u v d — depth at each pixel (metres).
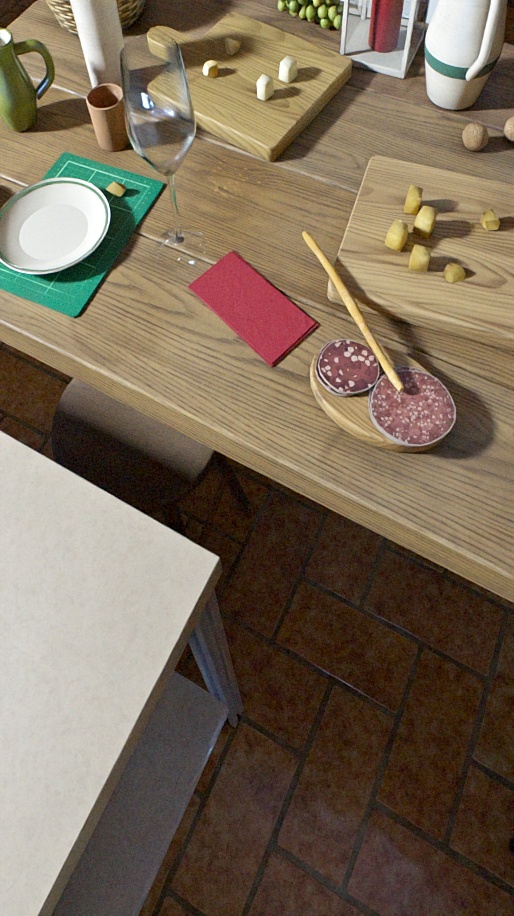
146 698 0.556
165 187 0.826
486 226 0.729
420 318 0.686
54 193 0.809
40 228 0.785
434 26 0.815
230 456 0.673
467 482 0.604
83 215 0.794
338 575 1.369
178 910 1.092
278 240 0.771
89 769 0.531
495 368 0.667
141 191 0.819
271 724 1.230
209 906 1.093
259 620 1.328
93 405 1.042
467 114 0.875
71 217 0.793
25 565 0.620
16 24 1.034
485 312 0.675
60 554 0.624
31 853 0.503
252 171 0.834
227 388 0.668
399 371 0.642
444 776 1.175
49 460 0.677
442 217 0.747
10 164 0.861
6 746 0.542
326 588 1.358
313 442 0.632
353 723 1.225
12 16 2.535
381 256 0.720
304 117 0.856
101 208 0.787
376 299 0.690
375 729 1.218
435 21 0.812
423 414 0.616
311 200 0.803
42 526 0.640
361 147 0.849
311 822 1.148
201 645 0.755
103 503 0.650
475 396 0.651
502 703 1.232
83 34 0.854
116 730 0.544
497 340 0.669
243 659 1.291
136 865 0.925
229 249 0.767
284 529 1.425
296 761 1.197
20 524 0.642
